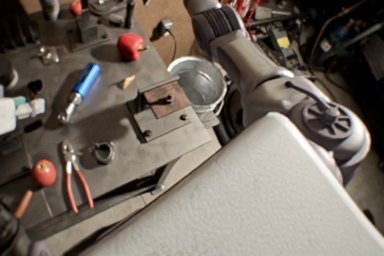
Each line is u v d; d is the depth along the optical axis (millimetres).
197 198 113
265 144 134
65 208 544
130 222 106
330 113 208
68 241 1184
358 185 1848
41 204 530
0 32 680
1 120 303
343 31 1870
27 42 709
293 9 2753
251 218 114
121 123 684
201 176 121
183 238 102
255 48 372
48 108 644
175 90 638
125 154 648
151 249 97
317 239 116
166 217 106
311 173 133
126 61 781
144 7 1166
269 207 118
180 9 1326
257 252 106
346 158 192
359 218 129
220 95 1040
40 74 683
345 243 118
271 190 123
